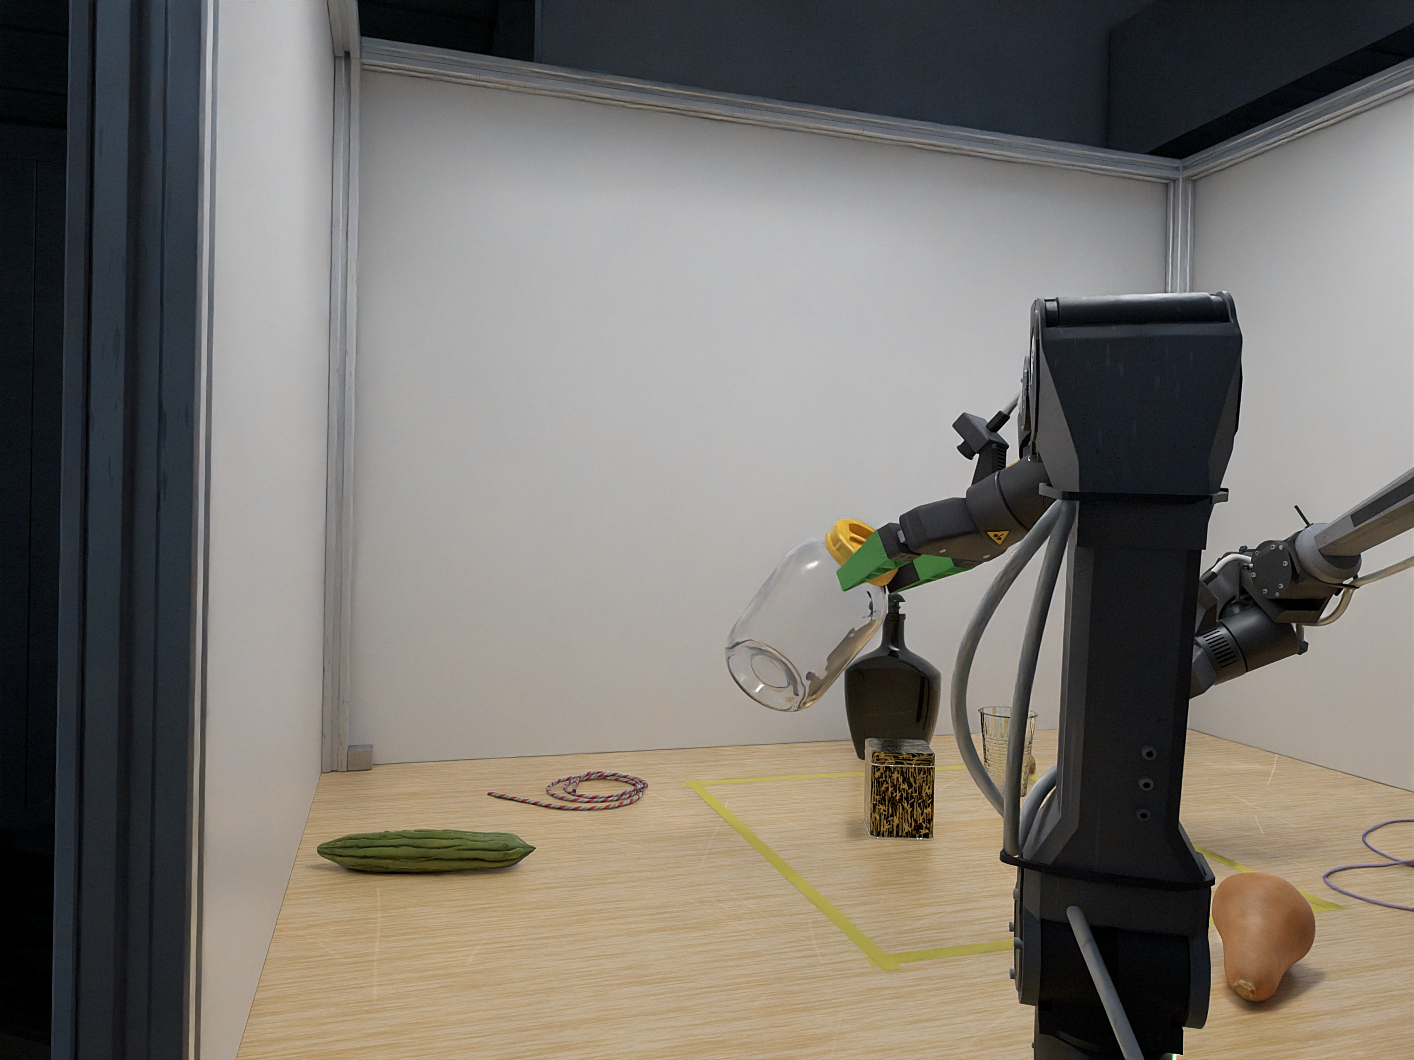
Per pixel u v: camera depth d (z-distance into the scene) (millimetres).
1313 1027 652
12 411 2907
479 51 3690
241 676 582
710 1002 669
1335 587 918
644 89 1336
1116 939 459
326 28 1092
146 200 295
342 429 1229
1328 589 919
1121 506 410
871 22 2356
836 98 2332
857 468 1459
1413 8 1765
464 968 711
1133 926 456
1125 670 427
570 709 1339
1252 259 1485
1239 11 2139
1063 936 464
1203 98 2233
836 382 1447
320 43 1022
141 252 295
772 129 1414
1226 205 1534
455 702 1295
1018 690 435
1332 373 1353
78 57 284
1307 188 1396
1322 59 1941
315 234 1006
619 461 1355
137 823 297
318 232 1040
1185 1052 618
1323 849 1011
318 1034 618
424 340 1279
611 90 1316
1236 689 1498
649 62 2205
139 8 291
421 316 1277
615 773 1214
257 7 594
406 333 1272
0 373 2897
